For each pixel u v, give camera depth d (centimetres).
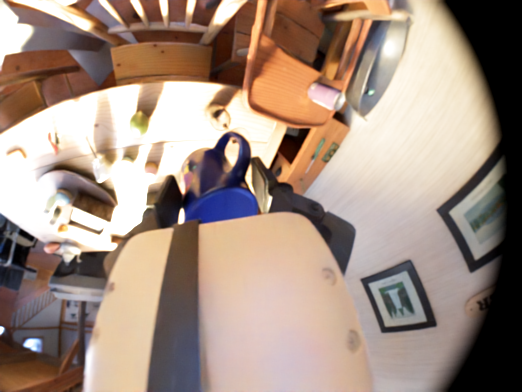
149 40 48.7
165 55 36.3
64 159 28.6
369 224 53.8
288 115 38.2
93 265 104.0
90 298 83.7
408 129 24.0
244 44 31.4
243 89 30.0
